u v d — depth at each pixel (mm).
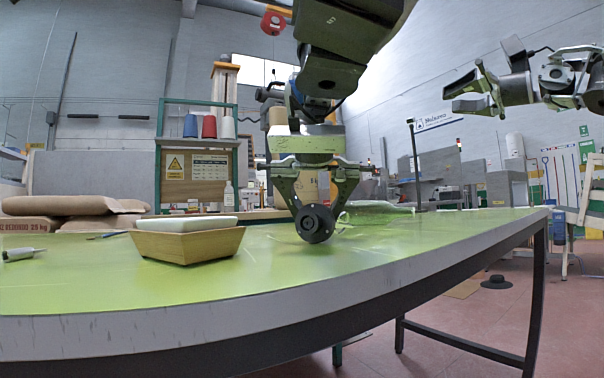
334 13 152
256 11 8051
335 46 186
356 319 207
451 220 572
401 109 7063
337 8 147
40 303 104
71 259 236
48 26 4862
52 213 1128
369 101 8301
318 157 334
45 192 2046
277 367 1150
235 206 1392
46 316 93
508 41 317
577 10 2726
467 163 3198
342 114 9714
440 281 277
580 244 2533
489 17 4327
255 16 8298
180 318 131
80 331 101
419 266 241
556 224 1633
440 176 2688
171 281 180
